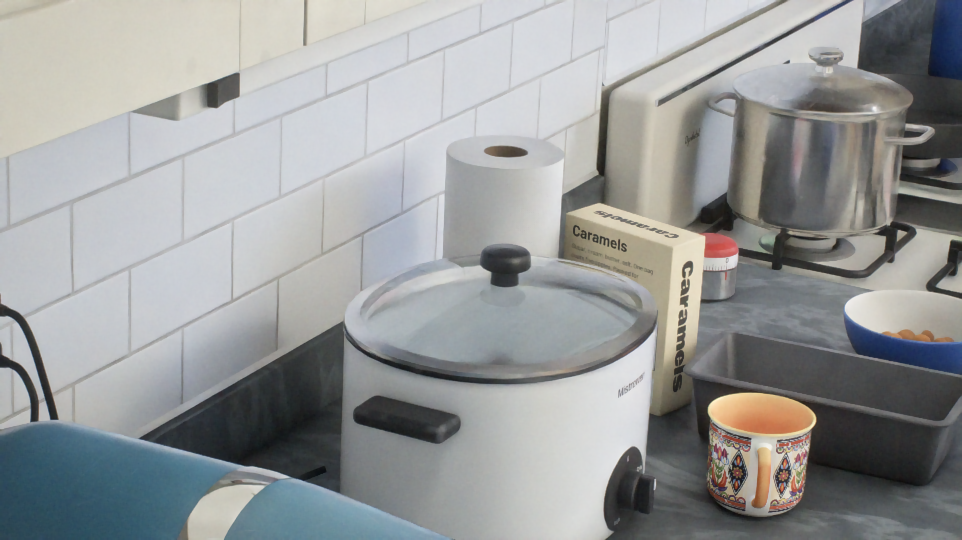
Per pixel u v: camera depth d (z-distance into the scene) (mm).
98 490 1183
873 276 2672
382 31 1509
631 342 1850
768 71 2708
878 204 2670
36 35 1155
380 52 2153
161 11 1249
